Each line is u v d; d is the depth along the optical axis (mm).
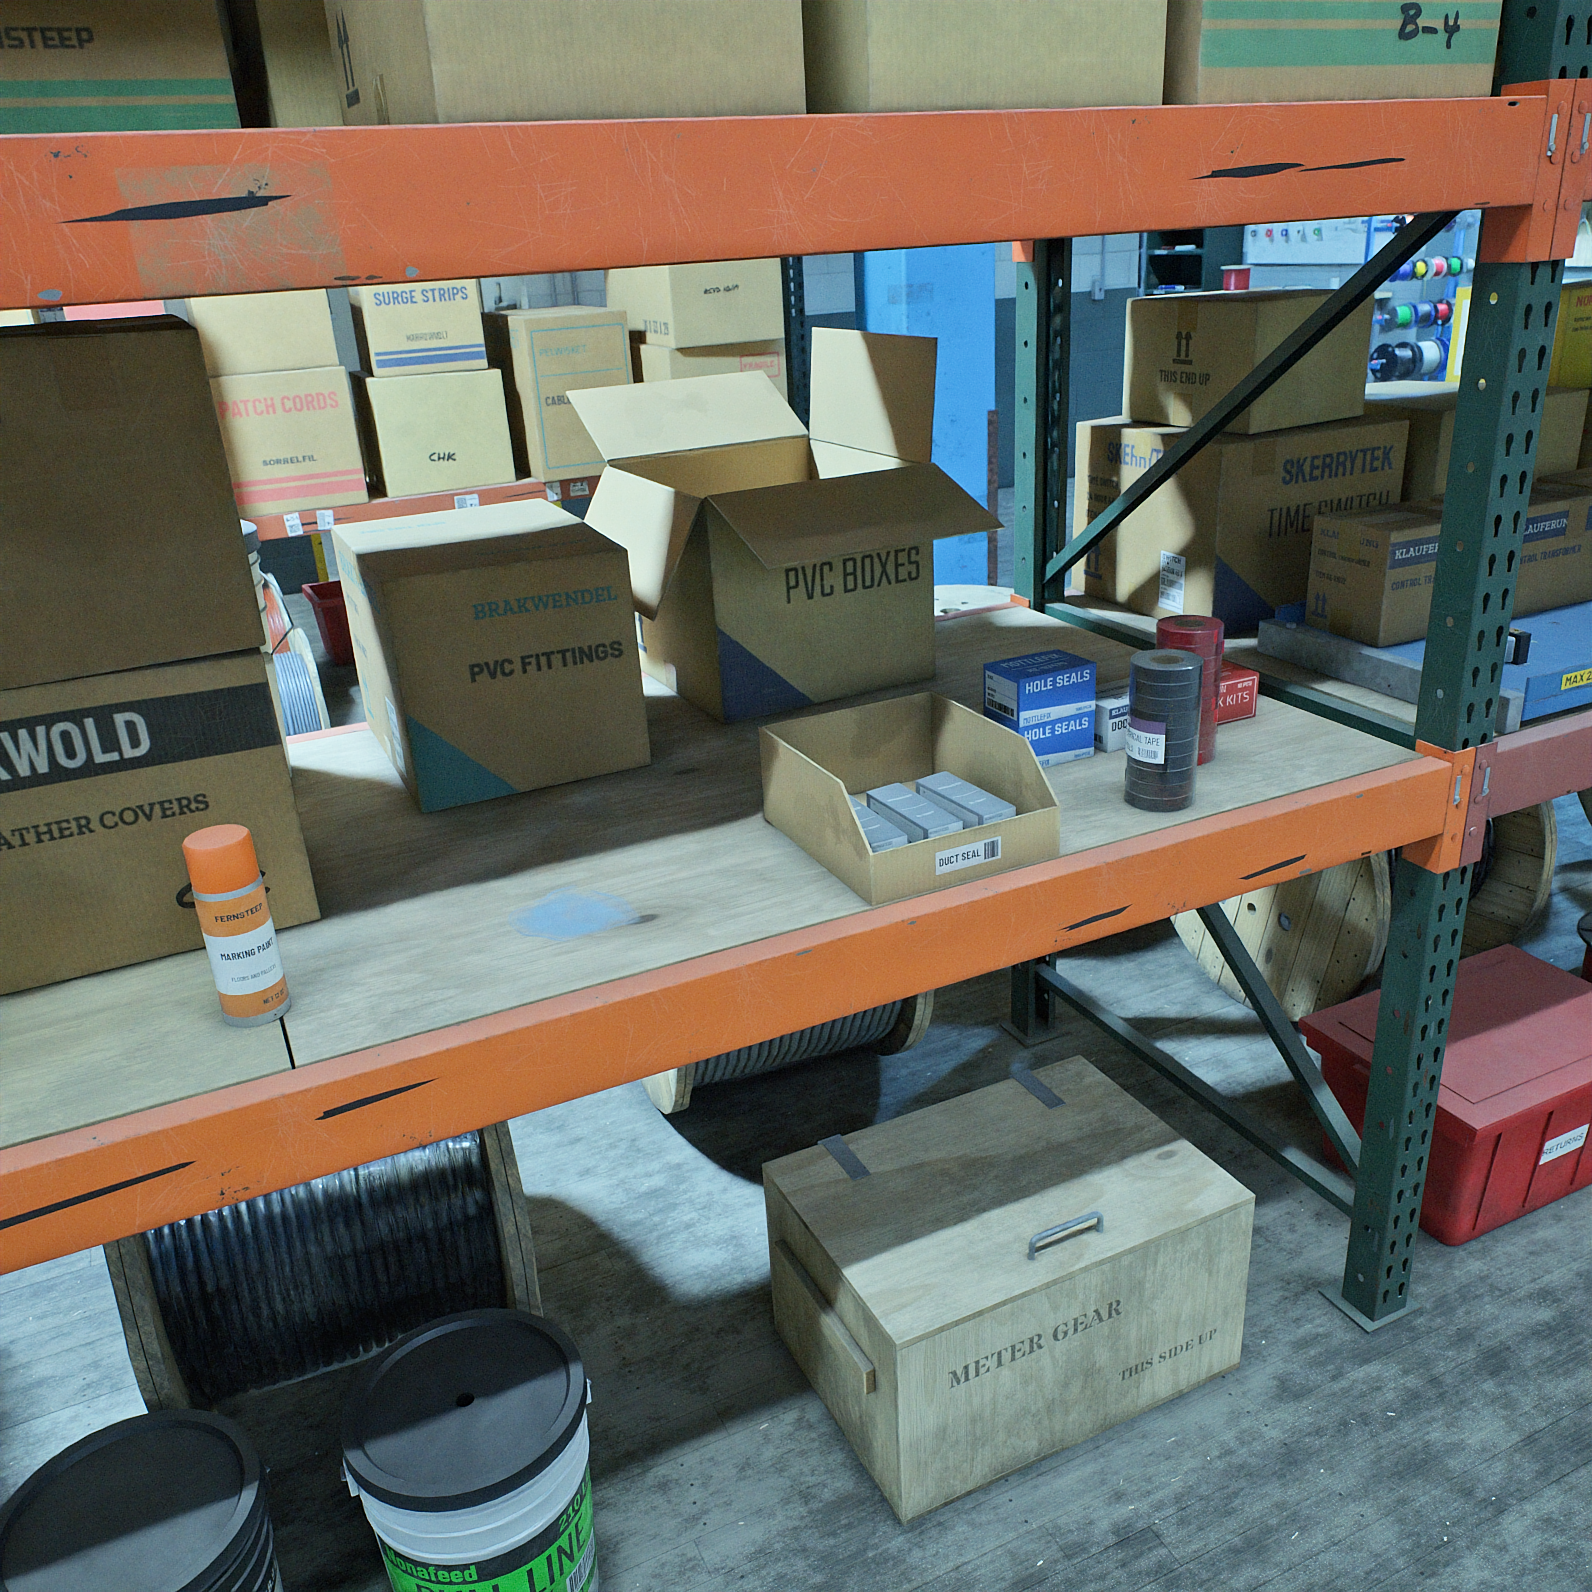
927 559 2265
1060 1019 3188
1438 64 1525
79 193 999
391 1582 1784
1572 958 3317
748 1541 1971
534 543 1969
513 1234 1966
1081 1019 3183
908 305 5490
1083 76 1358
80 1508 1645
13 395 1317
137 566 1414
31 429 1332
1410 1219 2254
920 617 2296
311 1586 1942
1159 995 3261
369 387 5223
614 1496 2053
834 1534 1974
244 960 1385
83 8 1473
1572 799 4160
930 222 1292
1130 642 2505
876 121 1237
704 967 1479
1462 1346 2231
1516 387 1704
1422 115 1498
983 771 1799
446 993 1456
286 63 1577
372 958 1536
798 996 1528
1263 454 2380
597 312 5371
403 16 1155
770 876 1674
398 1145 1372
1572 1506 1953
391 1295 2025
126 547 1404
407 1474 1665
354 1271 1966
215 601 1460
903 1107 2907
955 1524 1978
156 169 1014
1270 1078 2933
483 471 5471
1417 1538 1919
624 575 1926
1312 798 1804
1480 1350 2221
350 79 1387
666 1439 2144
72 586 1392
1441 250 11668
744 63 1225
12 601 1372
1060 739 1943
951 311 5580
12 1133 1263
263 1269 1930
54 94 1487
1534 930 3450
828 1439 2127
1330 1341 2255
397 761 2021
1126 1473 2042
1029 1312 1942
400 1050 1359
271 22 1558
